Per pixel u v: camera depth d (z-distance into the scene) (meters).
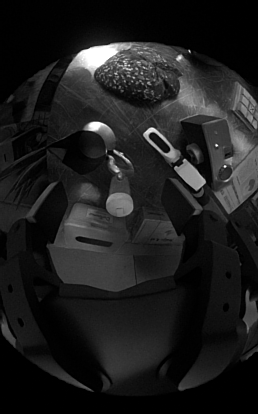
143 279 0.460
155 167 0.187
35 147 0.530
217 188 0.150
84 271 0.384
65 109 0.078
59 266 0.347
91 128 0.087
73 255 0.404
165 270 0.532
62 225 0.287
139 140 0.145
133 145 0.151
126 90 0.066
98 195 0.223
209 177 0.149
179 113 0.106
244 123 0.081
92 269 0.403
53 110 0.071
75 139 0.116
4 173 0.183
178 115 0.109
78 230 0.198
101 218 0.230
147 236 0.304
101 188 0.210
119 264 0.466
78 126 0.109
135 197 0.240
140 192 0.231
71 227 0.188
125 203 0.152
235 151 0.146
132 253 0.528
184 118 0.112
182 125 0.120
